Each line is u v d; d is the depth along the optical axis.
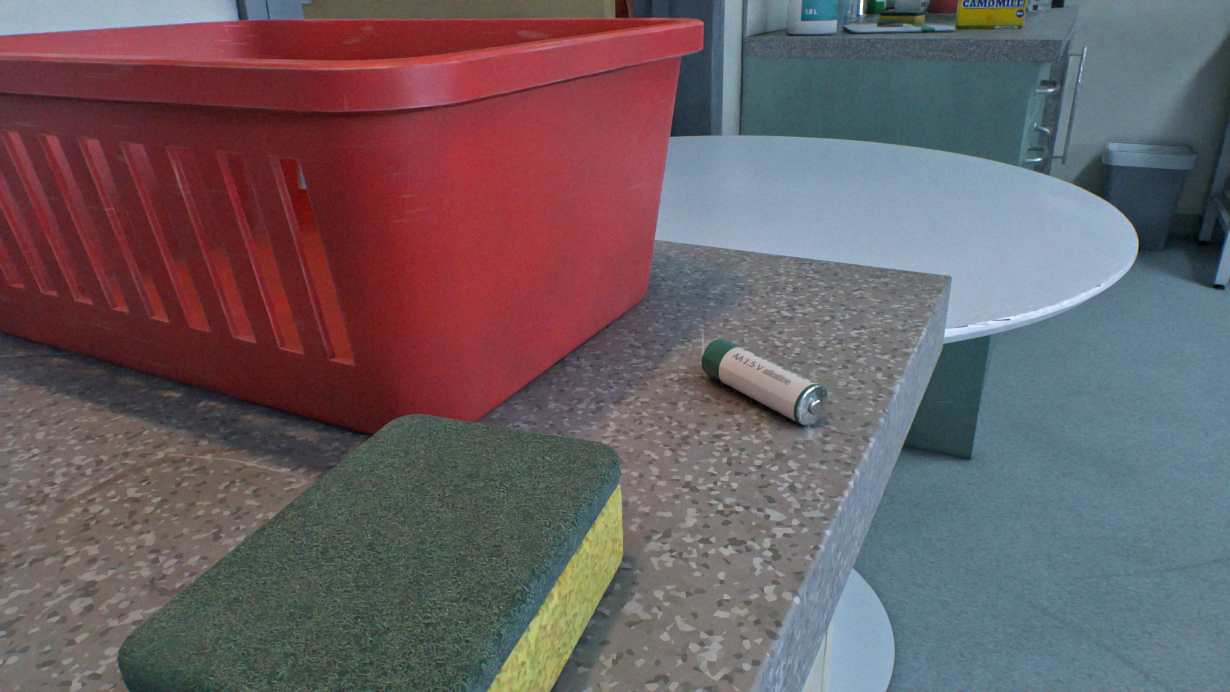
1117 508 1.740
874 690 1.305
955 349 1.847
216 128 0.237
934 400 1.913
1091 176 3.486
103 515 0.239
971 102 1.653
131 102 0.238
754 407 0.289
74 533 0.232
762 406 0.290
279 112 0.213
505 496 0.186
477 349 0.268
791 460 0.257
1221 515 1.709
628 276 0.360
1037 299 0.783
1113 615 1.455
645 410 0.289
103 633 0.196
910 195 1.154
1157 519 1.702
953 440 1.927
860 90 1.740
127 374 0.327
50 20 0.601
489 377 0.279
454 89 0.212
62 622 0.199
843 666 1.347
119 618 0.200
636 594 0.203
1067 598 1.497
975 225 1.012
